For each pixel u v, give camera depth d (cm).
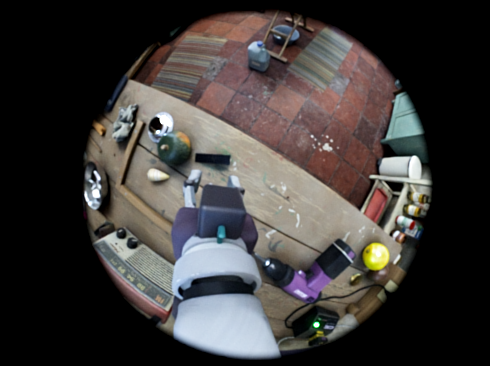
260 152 26.8
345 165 114.9
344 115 109.5
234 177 17.5
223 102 108.0
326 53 100.6
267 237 28.8
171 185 27.4
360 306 30.1
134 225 28.5
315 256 29.6
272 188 27.6
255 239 8.0
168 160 22.3
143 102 24.9
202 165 27.0
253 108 108.9
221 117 109.7
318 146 112.9
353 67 102.4
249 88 106.7
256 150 26.8
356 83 104.9
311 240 29.1
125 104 24.7
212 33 96.9
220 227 6.0
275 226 28.5
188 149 23.9
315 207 28.2
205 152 26.7
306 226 28.6
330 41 97.8
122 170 25.4
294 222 28.5
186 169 27.0
